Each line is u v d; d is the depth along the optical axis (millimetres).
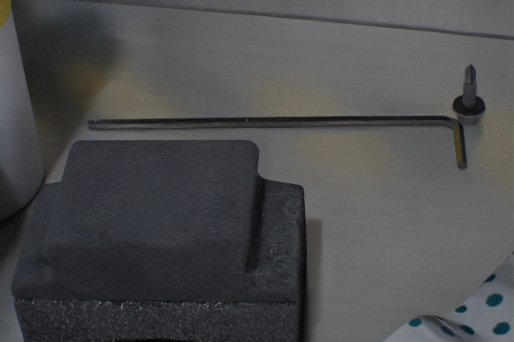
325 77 582
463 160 525
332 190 522
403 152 538
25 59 608
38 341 450
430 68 583
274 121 553
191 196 434
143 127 559
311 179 528
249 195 435
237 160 447
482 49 593
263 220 451
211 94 577
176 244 417
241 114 565
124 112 571
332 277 484
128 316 438
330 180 527
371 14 610
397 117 550
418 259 489
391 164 533
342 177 528
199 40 611
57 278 431
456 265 485
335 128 553
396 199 516
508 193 515
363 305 472
